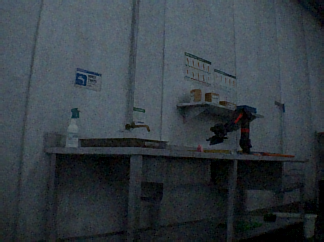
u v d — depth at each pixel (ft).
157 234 8.320
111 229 8.199
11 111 6.925
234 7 14.285
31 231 6.758
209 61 12.266
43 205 7.063
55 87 7.758
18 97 7.083
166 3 11.057
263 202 13.735
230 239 7.686
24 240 6.613
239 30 14.254
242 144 9.763
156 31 10.498
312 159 18.302
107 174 8.403
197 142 11.116
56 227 7.176
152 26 10.403
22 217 6.683
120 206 8.519
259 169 10.284
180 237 7.997
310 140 18.401
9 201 6.559
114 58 9.145
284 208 15.069
